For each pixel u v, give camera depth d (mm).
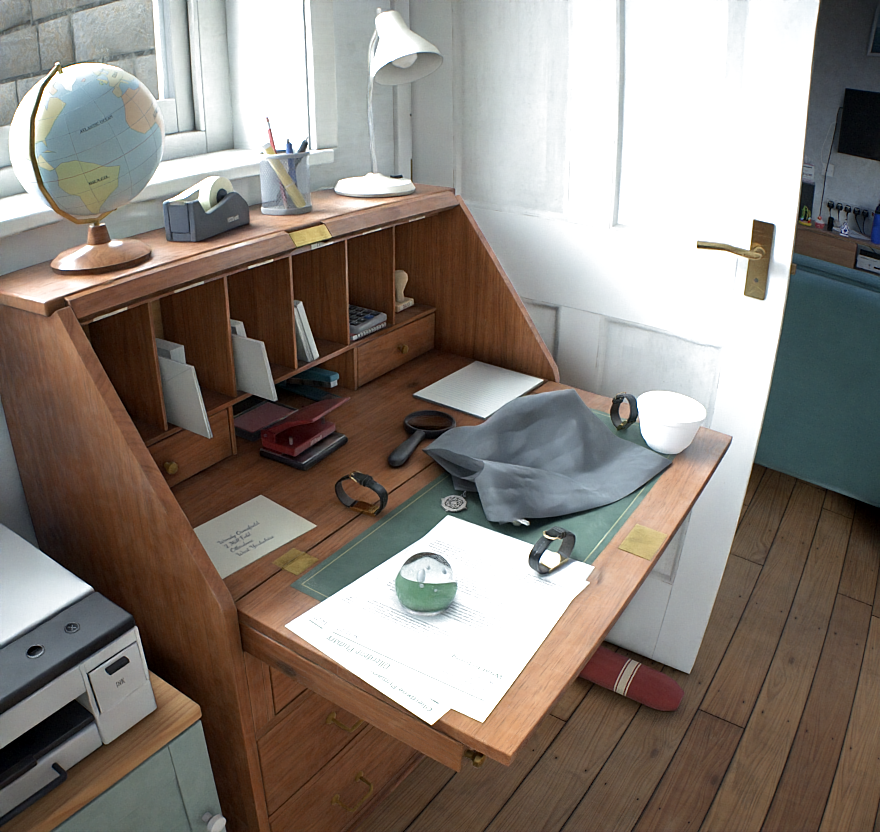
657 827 1367
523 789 1487
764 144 1119
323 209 1190
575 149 1357
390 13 1108
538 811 1436
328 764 1170
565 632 814
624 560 920
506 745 685
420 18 1406
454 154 1525
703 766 1484
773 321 1260
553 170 1414
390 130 1509
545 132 1381
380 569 923
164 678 1039
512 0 1275
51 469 991
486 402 1309
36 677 733
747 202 1191
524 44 1310
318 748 1126
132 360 1038
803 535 2193
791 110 1056
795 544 2155
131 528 907
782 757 1470
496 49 1351
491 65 1375
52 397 903
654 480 1081
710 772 1468
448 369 1451
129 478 858
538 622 829
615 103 1260
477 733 700
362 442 1204
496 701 732
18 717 724
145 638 1021
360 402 1332
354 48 1341
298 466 1132
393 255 1337
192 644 934
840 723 1524
